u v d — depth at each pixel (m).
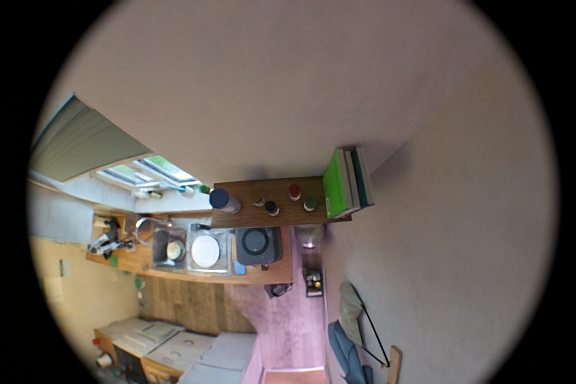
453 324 0.204
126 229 0.995
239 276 1.082
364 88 0.229
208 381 0.802
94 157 0.350
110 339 0.835
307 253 1.980
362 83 0.219
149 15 0.077
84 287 0.931
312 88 0.232
